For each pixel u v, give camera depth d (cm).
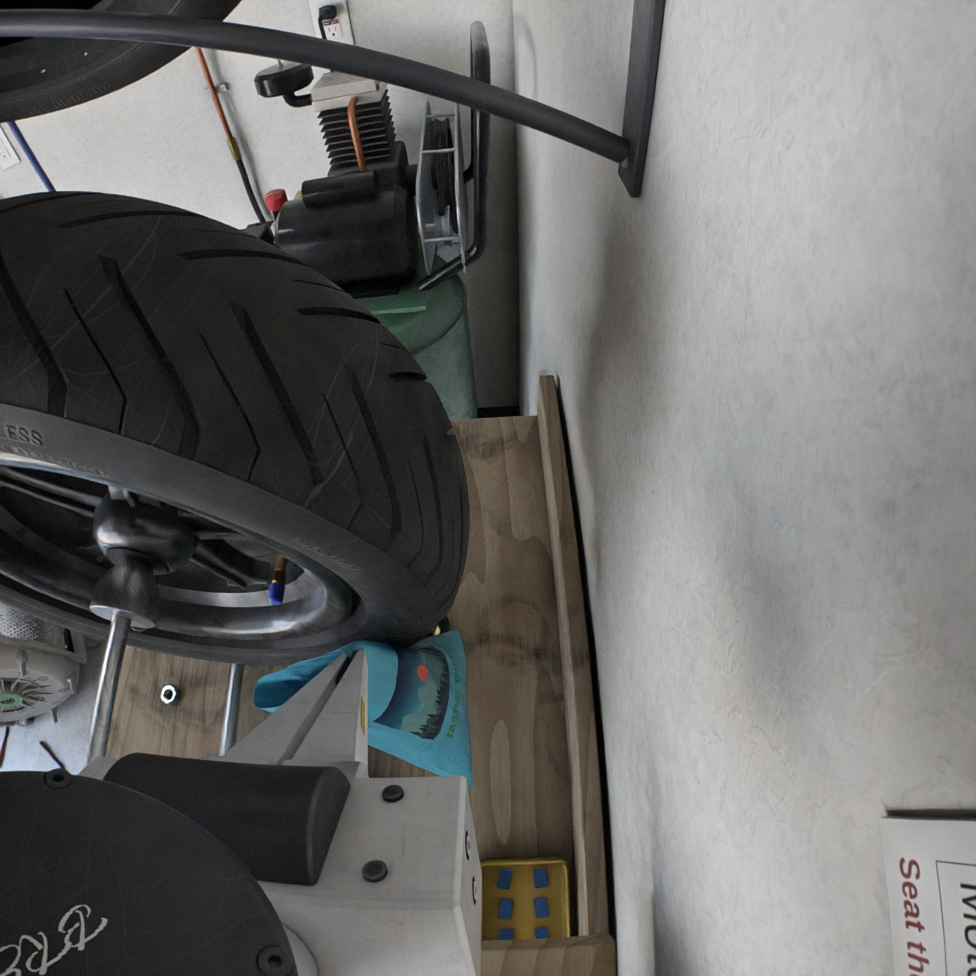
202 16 22.6
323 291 18.9
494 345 146.4
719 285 15.8
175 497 15.1
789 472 12.4
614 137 21.2
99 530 25.2
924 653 7.1
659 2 14.8
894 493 8.2
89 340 12.1
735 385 15.5
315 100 66.3
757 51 10.2
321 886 9.1
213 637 37.9
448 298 90.8
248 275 16.0
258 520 16.4
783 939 9.8
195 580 37.7
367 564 20.0
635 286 25.9
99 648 141.2
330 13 67.4
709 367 17.5
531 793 43.6
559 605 51.1
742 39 10.7
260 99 83.0
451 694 32.2
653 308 23.3
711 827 16.3
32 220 12.6
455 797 12.1
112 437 12.7
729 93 12.3
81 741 123.5
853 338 9.2
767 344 13.1
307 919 8.7
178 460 13.8
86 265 12.5
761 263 12.7
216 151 91.4
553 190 51.8
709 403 17.8
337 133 72.4
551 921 36.2
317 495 16.7
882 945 6.2
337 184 64.2
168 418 13.3
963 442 6.3
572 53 32.4
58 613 32.7
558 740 46.3
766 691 13.4
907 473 7.8
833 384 10.1
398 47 76.8
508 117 20.4
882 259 7.8
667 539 23.5
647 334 24.7
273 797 10.3
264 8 67.6
